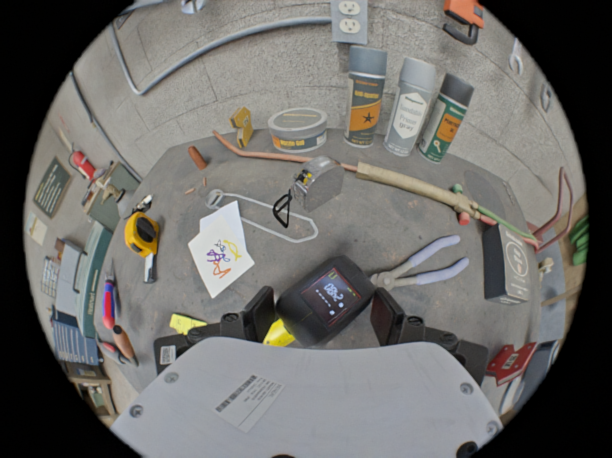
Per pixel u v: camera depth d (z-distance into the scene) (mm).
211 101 306
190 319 154
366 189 240
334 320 89
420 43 110
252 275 189
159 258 208
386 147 288
